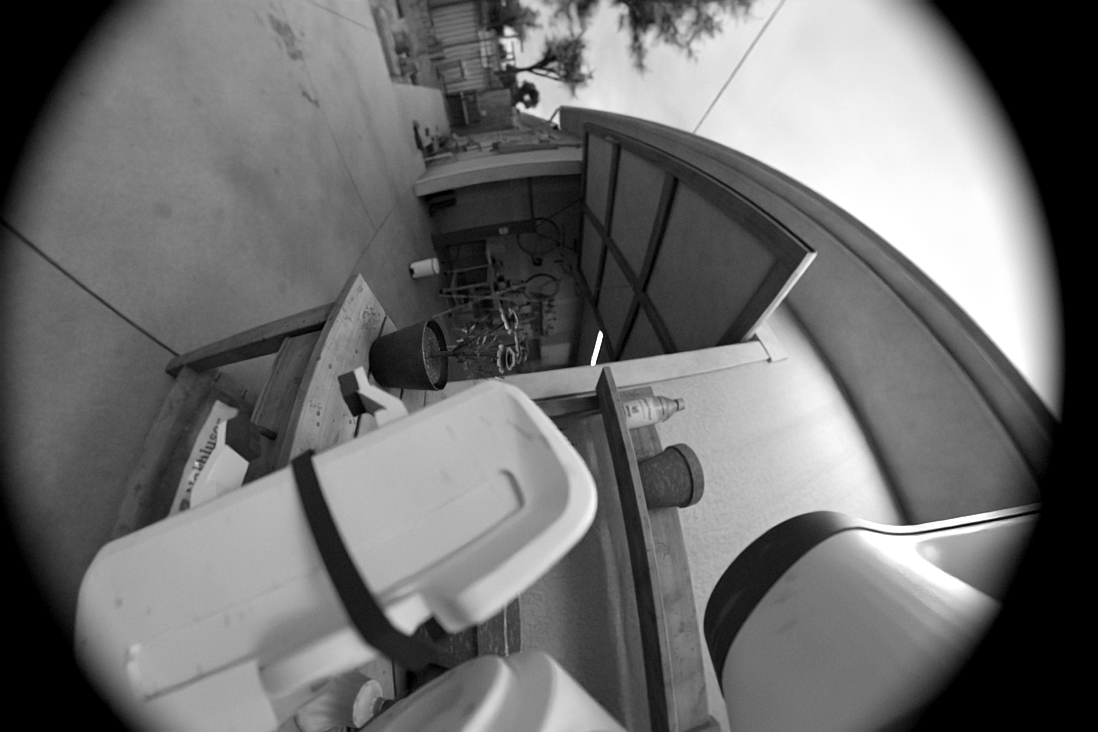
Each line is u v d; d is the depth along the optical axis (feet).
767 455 1.890
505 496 0.252
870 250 1.426
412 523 0.209
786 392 2.235
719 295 3.183
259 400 0.811
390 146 5.927
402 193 7.094
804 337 2.650
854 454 1.547
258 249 2.229
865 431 1.635
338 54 2.684
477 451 0.279
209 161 1.234
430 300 9.629
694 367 2.551
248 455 0.239
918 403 0.967
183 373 1.031
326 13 1.873
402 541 0.193
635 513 1.407
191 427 0.972
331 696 0.240
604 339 9.355
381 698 0.292
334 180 3.699
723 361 2.544
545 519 0.215
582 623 1.365
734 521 1.620
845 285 1.890
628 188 5.297
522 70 21.426
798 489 1.589
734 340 2.874
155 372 0.975
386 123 5.457
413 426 0.284
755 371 2.475
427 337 1.182
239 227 1.869
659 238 4.480
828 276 2.145
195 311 1.410
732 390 2.390
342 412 0.844
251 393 1.731
